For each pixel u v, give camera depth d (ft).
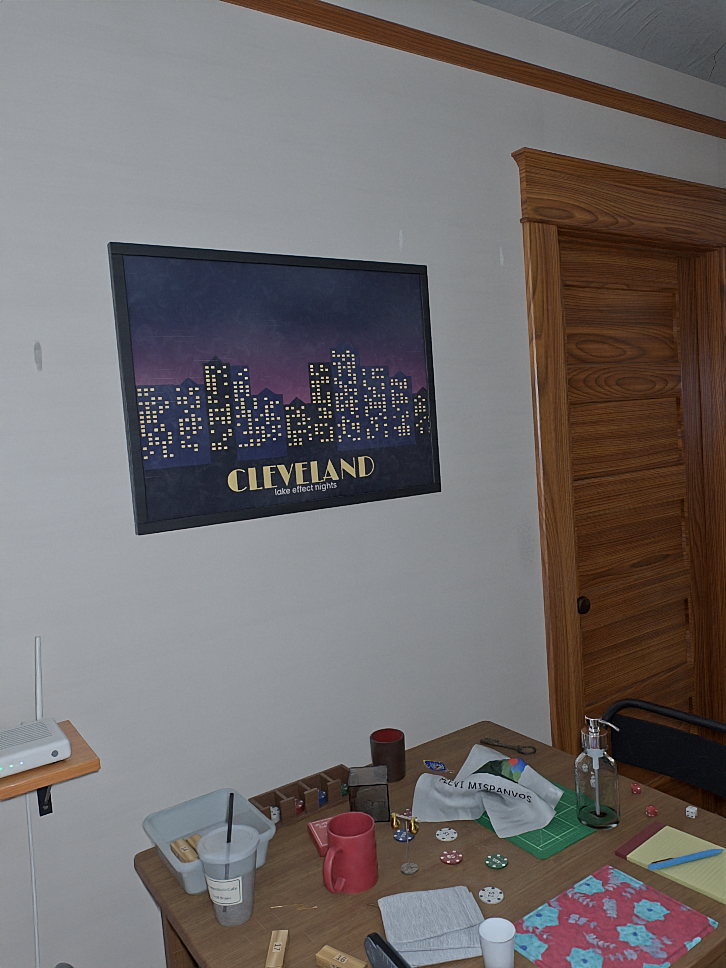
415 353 5.765
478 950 3.467
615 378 7.612
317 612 5.385
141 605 4.663
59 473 4.374
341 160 5.414
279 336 5.102
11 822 4.269
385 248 5.651
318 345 5.277
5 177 4.178
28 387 4.269
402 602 5.816
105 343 4.505
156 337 4.624
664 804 4.643
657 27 6.742
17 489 4.248
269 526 5.152
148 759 4.710
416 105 5.786
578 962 3.346
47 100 4.292
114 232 4.520
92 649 4.502
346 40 5.416
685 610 8.467
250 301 4.974
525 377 6.522
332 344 5.342
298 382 5.194
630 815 4.548
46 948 4.391
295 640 5.288
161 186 4.676
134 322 4.545
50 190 4.312
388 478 5.651
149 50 4.615
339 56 5.385
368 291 5.504
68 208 4.369
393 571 5.760
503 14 6.280
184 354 4.727
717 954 3.424
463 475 6.142
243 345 4.954
